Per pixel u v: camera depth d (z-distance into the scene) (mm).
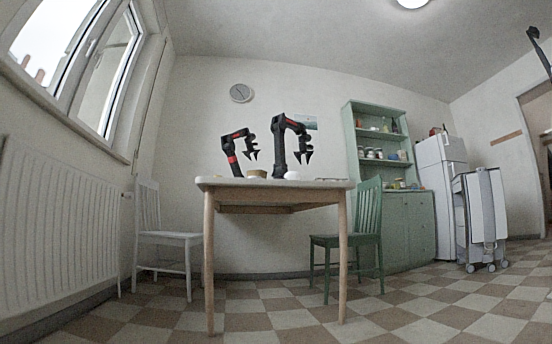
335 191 1075
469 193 1305
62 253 595
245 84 2337
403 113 2460
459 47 1811
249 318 1040
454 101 2954
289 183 981
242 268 1908
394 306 1022
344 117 2441
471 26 1452
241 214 2030
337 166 2328
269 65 2503
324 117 2452
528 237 1509
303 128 1456
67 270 610
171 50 2123
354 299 1255
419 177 2303
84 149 888
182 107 2180
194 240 1452
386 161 2235
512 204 1856
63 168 641
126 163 1348
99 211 919
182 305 1143
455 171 1900
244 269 1909
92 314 741
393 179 2395
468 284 1016
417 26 1714
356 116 2508
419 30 1760
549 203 1899
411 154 2340
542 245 1084
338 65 2555
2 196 328
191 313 1041
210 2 1642
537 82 1328
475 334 482
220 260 1892
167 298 1224
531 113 2291
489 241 1111
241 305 1239
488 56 1761
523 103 2415
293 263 2000
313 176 2250
